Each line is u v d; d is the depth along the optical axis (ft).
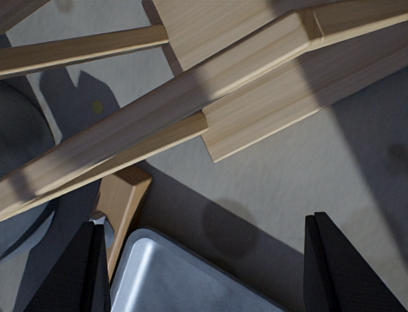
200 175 1.476
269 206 1.428
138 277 1.567
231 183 1.452
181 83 0.721
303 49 0.671
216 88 0.707
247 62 0.690
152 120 0.742
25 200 0.830
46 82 1.585
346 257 0.524
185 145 1.477
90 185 1.588
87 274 0.523
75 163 0.789
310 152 1.375
